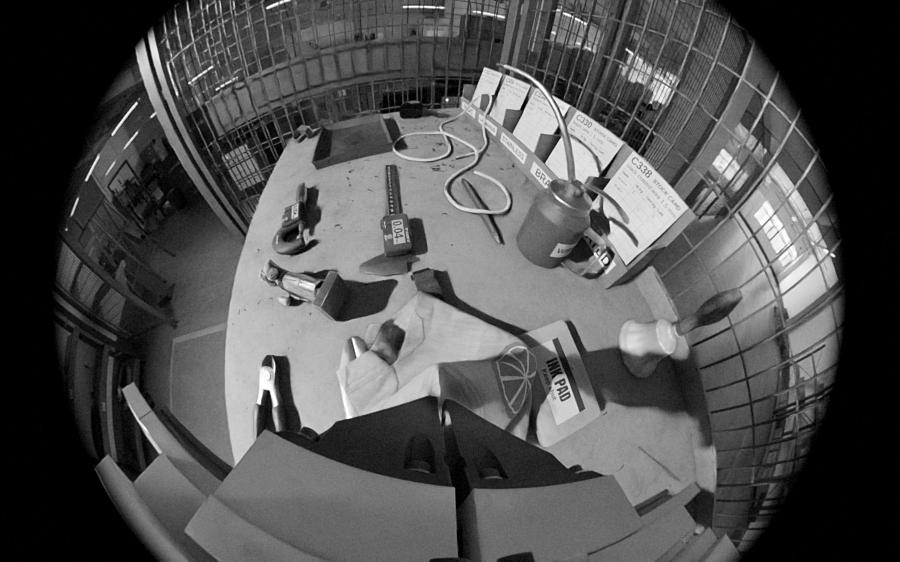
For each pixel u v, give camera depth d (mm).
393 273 242
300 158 374
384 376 176
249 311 209
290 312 215
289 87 402
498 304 238
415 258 254
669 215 169
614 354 216
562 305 243
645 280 250
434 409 81
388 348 184
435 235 277
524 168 361
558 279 260
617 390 195
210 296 1116
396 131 431
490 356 181
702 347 1181
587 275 267
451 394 119
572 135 269
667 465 138
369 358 173
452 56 488
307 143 413
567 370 191
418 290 237
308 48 1272
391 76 511
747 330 1316
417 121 467
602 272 258
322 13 2528
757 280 2198
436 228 283
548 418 169
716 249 2092
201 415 712
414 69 508
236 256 1303
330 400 178
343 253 256
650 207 191
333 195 309
